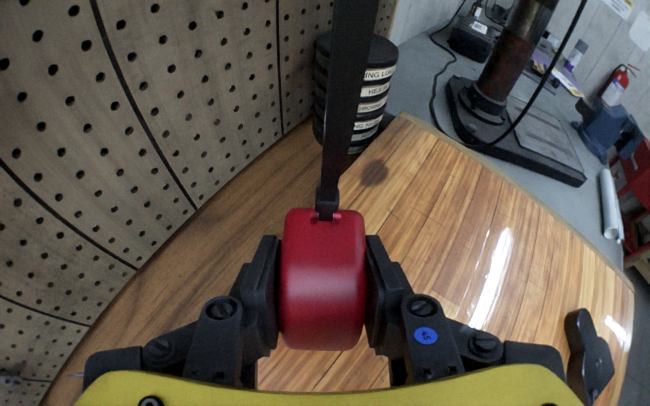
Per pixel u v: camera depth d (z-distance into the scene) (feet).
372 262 0.282
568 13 3.176
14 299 0.247
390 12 1.230
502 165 1.193
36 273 0.326
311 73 1.021
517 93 1.731
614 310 0.683
